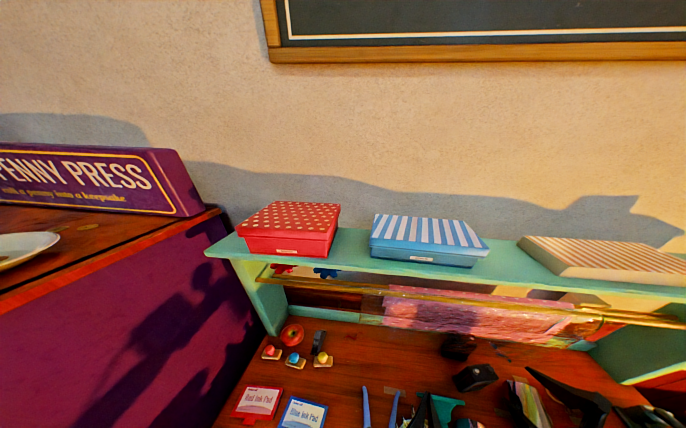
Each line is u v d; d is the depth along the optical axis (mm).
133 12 308
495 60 282
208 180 486
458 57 283
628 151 340
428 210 461
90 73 370
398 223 338
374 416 435
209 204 535
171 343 364
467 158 380
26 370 206
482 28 268
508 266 308
